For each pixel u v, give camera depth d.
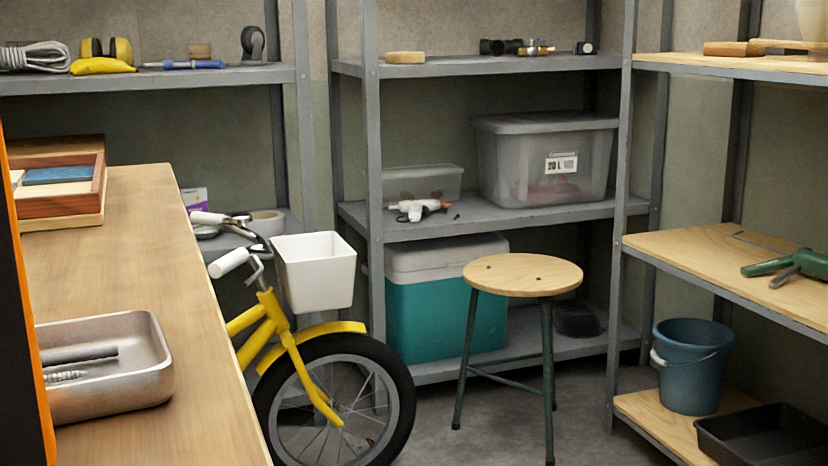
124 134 2.211
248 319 1.690
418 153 2.513
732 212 2.087
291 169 2.391
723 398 2.083
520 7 2.506
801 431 1.872
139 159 2.240
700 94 2.169
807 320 1.432
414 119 2.480
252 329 2.474
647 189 2.440
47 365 0.425
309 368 1.770
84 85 1.780
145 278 0.586
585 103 2.657
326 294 1.651
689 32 2.185
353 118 2.415
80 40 2.117
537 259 2.090
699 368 1.942
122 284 0.573
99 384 0.373
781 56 1.668
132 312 0.458
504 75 2.544
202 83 1.862
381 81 2.416
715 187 2.151
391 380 1.844
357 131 2.429
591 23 2.592
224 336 0.476
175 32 2.190
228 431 0.367
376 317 2.154
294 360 1.704
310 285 1.632
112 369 0.427
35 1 2.060
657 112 2.290
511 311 2.716
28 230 0.718
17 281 0.305
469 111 2.535
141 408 0.386
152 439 0.361
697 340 2.094
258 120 2.323
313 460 2.013
